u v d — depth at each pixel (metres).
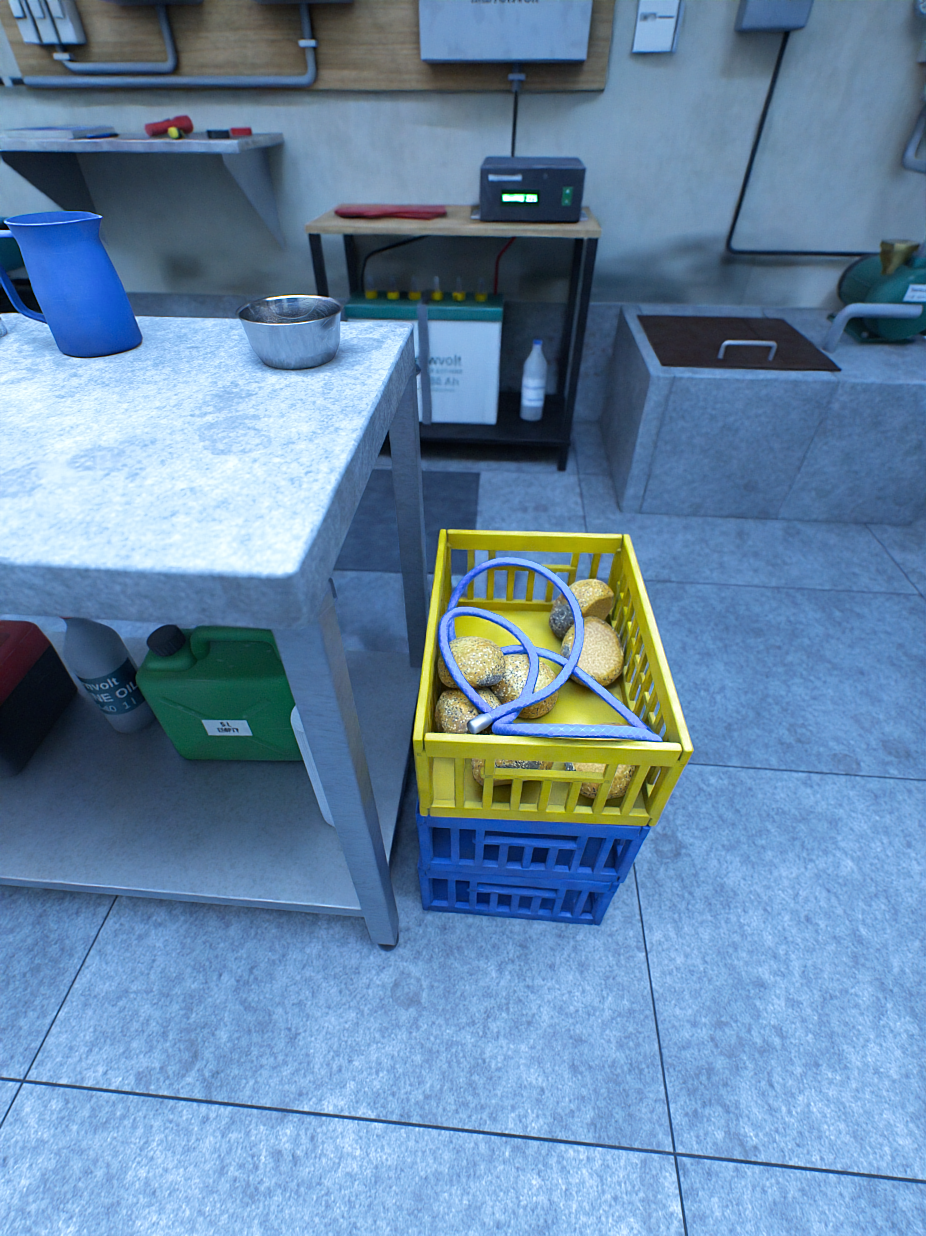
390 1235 0.683
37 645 0.961
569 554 1.689
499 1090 0.782
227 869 0.826
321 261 1.660
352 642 1.419
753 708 1.267
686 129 1.725
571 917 0.922
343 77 1.688
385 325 0.712
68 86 1.741
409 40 1.623
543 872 0.812
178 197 1.951
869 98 1.646
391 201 1.909
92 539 0.371
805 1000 0.860
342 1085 0.786
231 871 0.824
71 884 0.812
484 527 1.794
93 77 1.718
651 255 1.953
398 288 2.088
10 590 0.372
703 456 1.697
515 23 1.503
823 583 1.590
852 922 0.941
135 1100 0.774
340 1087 0.784
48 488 0.419
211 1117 0.761
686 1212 0.697
